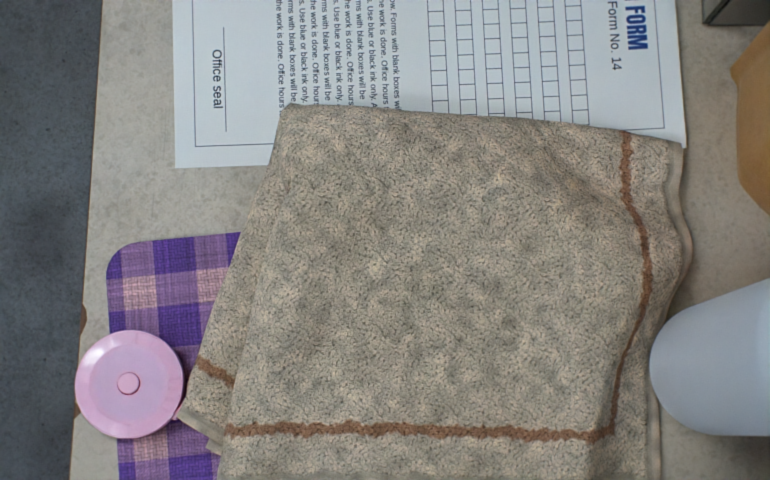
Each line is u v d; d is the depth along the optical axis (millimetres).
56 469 1533
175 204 698
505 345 655
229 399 659
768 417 528
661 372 652
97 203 698
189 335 684
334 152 651
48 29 1626
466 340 654
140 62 712
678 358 618
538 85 713
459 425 646
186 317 686
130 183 700
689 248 680
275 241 653
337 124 661
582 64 715
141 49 713
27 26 1626
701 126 712
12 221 1583
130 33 714
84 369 665
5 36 1623
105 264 692
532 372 653
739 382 531
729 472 680
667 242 674
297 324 647
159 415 662
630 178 691
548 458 646
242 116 707
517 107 711
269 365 643
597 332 647
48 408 1545
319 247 651
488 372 652
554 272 658
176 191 700
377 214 657
